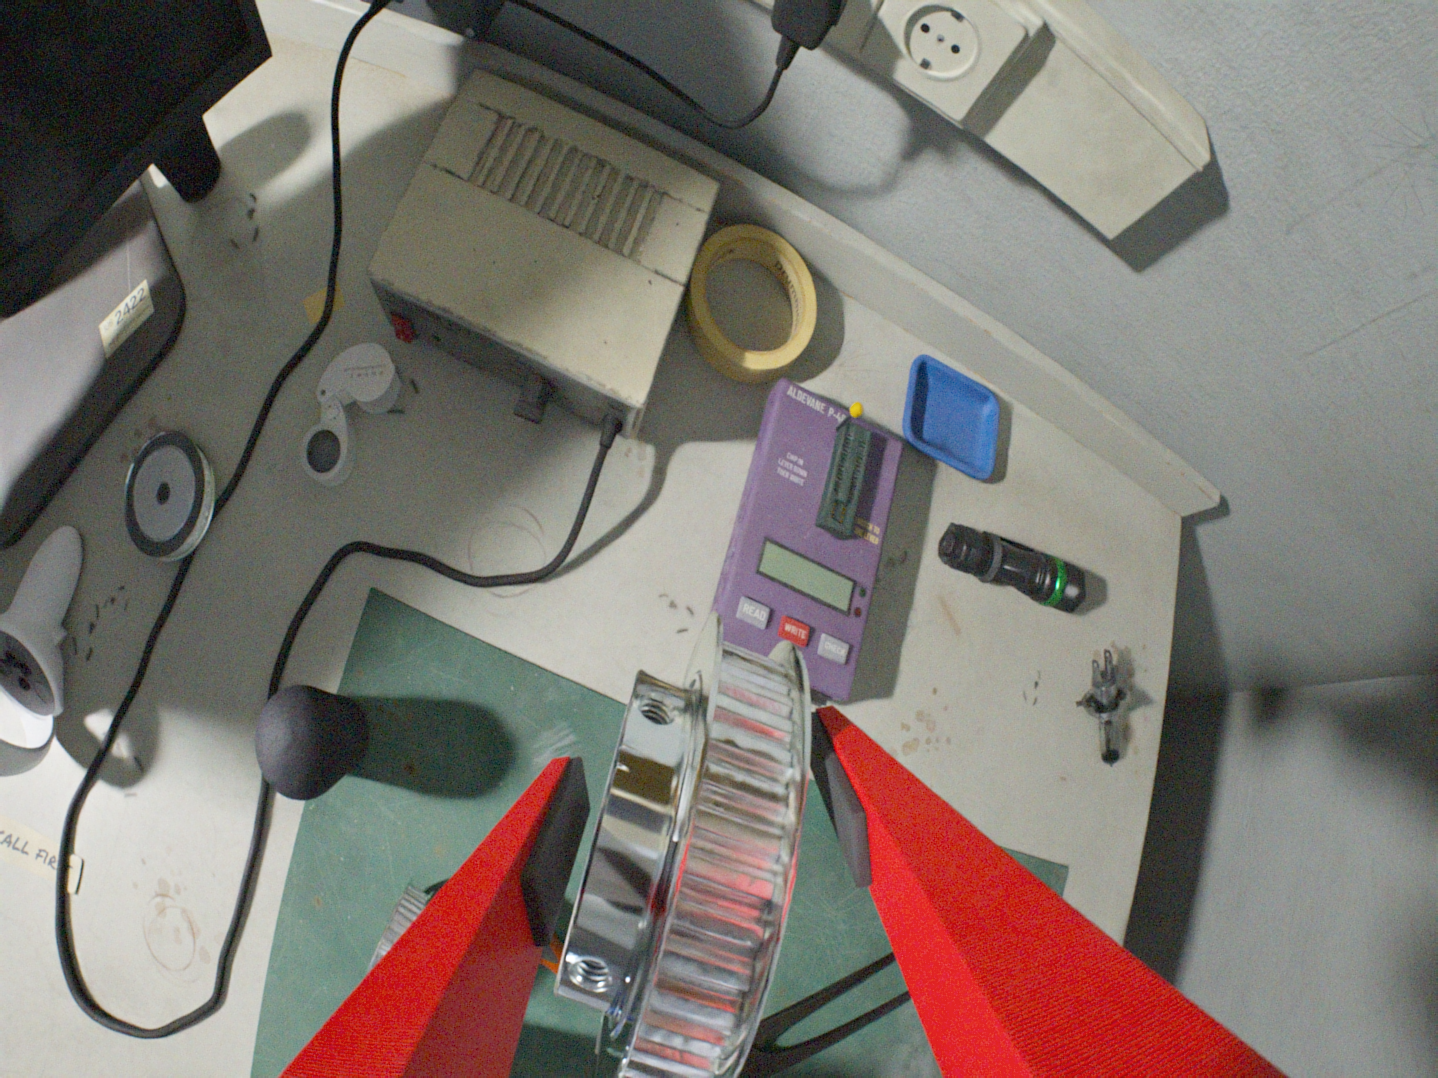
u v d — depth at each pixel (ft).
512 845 0.232
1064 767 1.623
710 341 1.461
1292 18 0.690
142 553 1.113
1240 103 0.876
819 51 1.219
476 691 1.272
